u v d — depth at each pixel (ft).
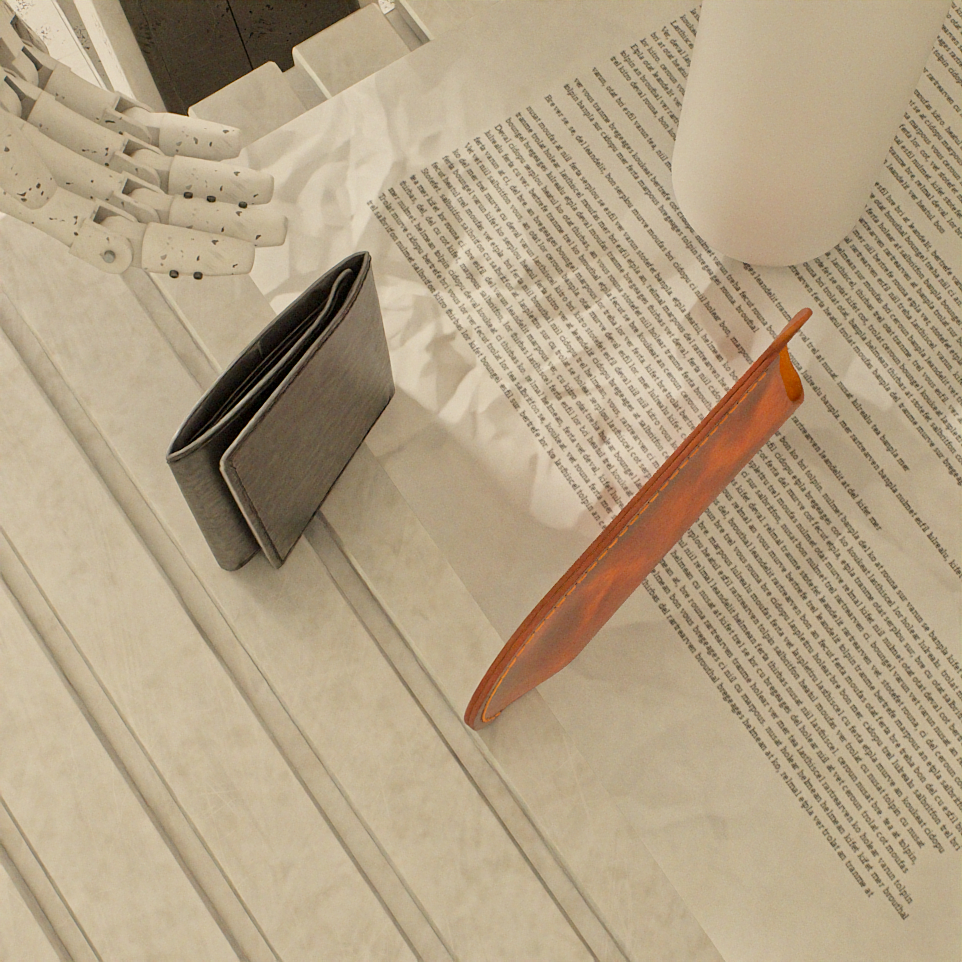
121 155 1.654
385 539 1.978
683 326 2.075
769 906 1.869
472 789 1.894
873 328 2.085
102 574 1.950
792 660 1.954
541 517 1.993
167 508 1.978
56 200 1.546
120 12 2.645
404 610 1.953
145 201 1.622
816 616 1.971
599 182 2.129
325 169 2.118
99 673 1.916
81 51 3.152
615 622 1.958
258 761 1.894
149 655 1.924
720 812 1.898
